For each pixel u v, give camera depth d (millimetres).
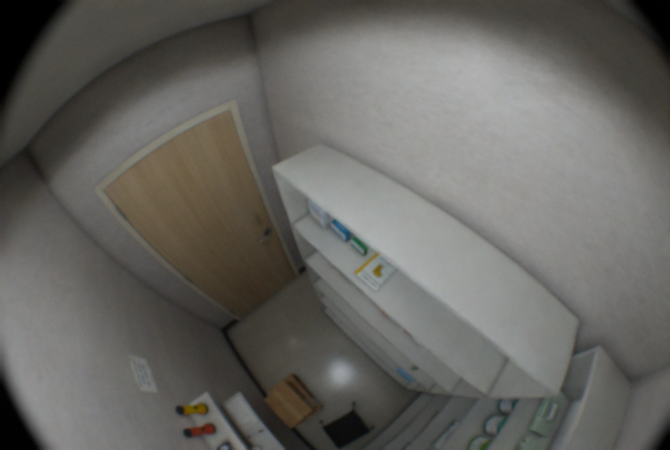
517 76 265
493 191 494
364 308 1223
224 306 1958
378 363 1956
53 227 307
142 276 1074
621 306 237
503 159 419
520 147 365
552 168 323
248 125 1148
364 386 1870
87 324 376
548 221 394
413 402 1676
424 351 1046
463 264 540
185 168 993
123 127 561
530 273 512
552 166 321
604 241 264
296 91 851
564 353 336
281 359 2043
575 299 390
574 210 317
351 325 1868
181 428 514
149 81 531
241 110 1046
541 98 254
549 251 426
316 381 1906
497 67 285
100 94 346
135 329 722
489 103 359
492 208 525
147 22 191
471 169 512
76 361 217
